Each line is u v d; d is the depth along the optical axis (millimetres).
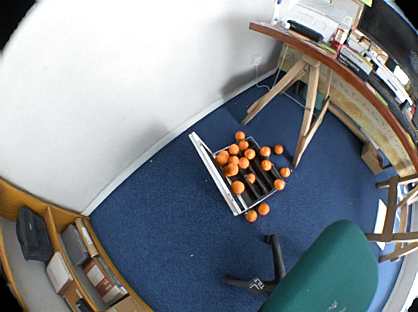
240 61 969
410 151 204
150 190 879
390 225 498
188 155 995
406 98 246
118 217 787
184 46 576
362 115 823
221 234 783
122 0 211
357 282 207
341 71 334
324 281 232
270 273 675
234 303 593
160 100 733
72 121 401
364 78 290
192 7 412
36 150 289
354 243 272
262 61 1178
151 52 486
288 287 247
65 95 312
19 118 159
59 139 382
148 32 400
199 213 832
